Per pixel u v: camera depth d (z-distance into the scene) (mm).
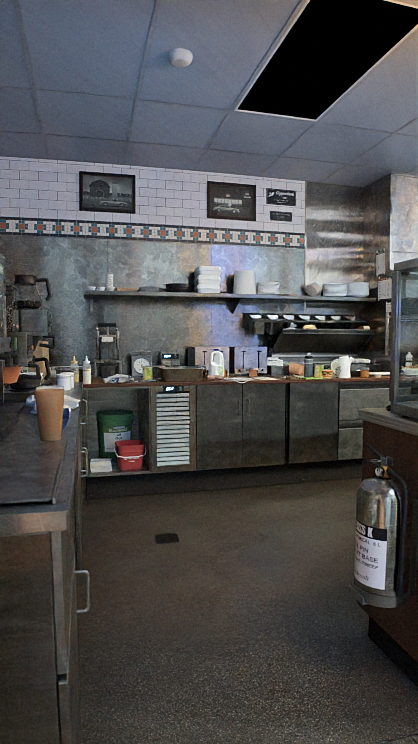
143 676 1664
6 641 799
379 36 2331
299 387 3797
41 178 4001
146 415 3687
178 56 2463
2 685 801
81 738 1382
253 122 3339
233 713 1490
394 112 3149
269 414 3749
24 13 2151
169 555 2644
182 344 4395
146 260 4266
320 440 3873
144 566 2511
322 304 4714
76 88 2856
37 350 3385
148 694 1574
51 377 3863
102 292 3888
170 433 3572
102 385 3389
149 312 4302
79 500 2165
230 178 4404
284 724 1442
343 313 4777
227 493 3733
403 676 1649
